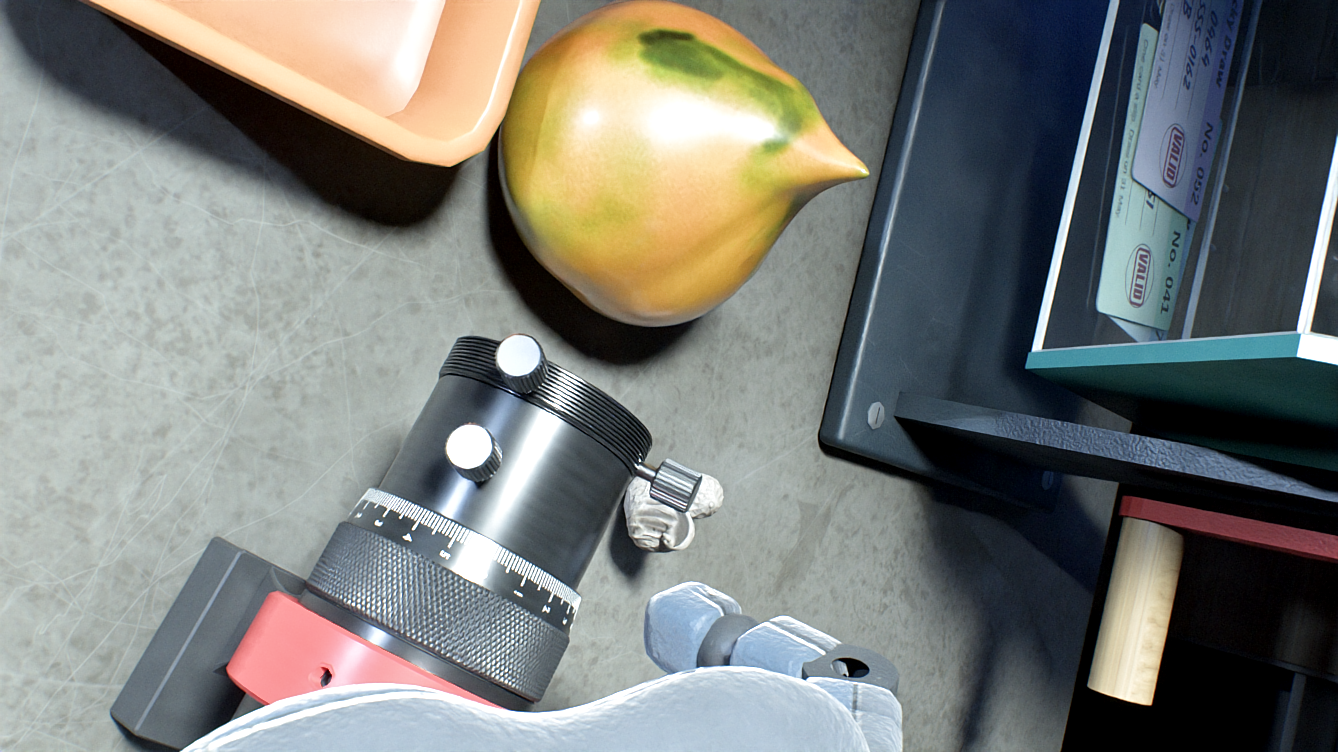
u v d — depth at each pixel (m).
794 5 0.335
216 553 0.231
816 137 0.248
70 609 0.217
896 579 0.406
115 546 0.222
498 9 0.238
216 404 0.232
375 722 0.120
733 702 0.138
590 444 0.199
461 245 0.267
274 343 0.239
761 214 0.257
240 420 0.236
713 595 0.220
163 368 0.224
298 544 0.248
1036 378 0.437
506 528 0.191
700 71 0.247
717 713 0.136
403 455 0.202
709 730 0.134
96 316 0.214
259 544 0.242
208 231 0.227
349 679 0.175
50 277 0.208
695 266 0.259
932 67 0.368
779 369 0.349
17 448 0.208
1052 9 0.414
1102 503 0.510
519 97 0.253
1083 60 0.433
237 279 0.232
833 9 0.347
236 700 0.230
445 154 0.227
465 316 0.270
